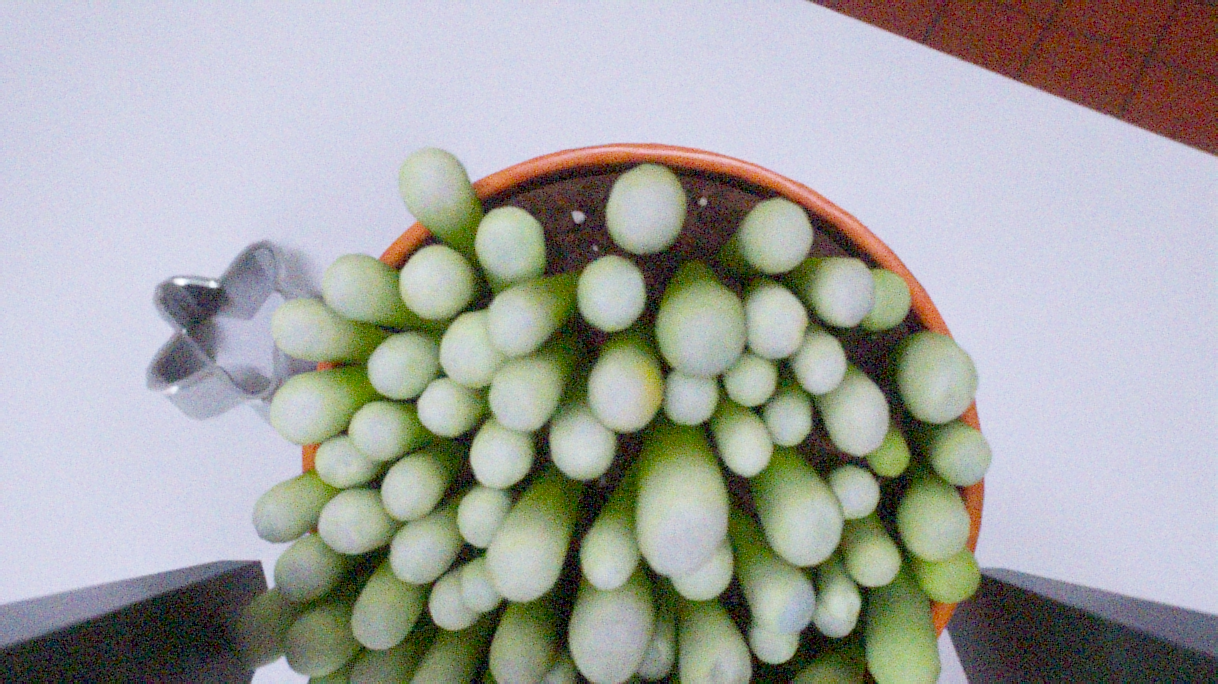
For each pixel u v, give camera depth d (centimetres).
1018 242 29.3
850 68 33.3
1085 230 29.5
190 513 26.1
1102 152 31.0
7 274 30.4
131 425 27.5
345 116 33.2
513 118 32.9
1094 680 8.3
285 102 33.7
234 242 30.7
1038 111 32.0
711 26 34.7
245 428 27.3
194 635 9.6
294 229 30.8
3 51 35.6
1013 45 139.0
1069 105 32.0
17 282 30.2
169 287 27.2
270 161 32.3
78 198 31.9
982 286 28.6
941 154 31.2
